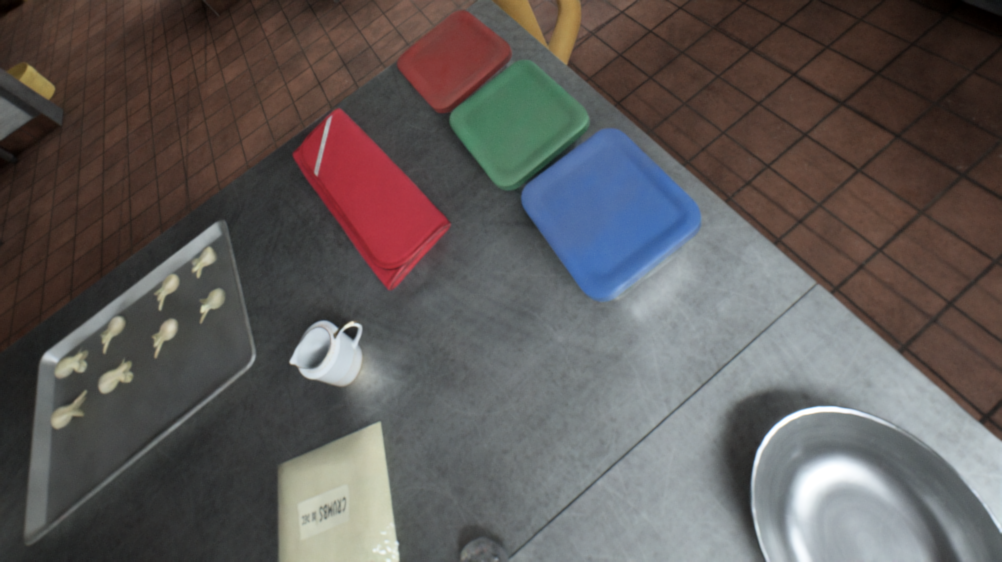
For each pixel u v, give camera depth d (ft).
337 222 3.559
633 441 2.258
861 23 6.118
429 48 3.749
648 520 2.088
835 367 2.166
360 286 3.197
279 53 10.128
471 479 2.387
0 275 9.068
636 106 6.533
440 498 2.385
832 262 4.787
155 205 8.711
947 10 5.839
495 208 3.188
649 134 6.234
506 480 2.337
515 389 2.546
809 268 4.823
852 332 2.215
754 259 2.514
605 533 2.111
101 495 2.981
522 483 2.309
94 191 9.569
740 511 2.010
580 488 2.226
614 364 2.459
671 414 2.293
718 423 2.192
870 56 5.837
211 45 11.259
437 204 3.356
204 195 8.424
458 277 3.003
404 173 3.532
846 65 5.874
